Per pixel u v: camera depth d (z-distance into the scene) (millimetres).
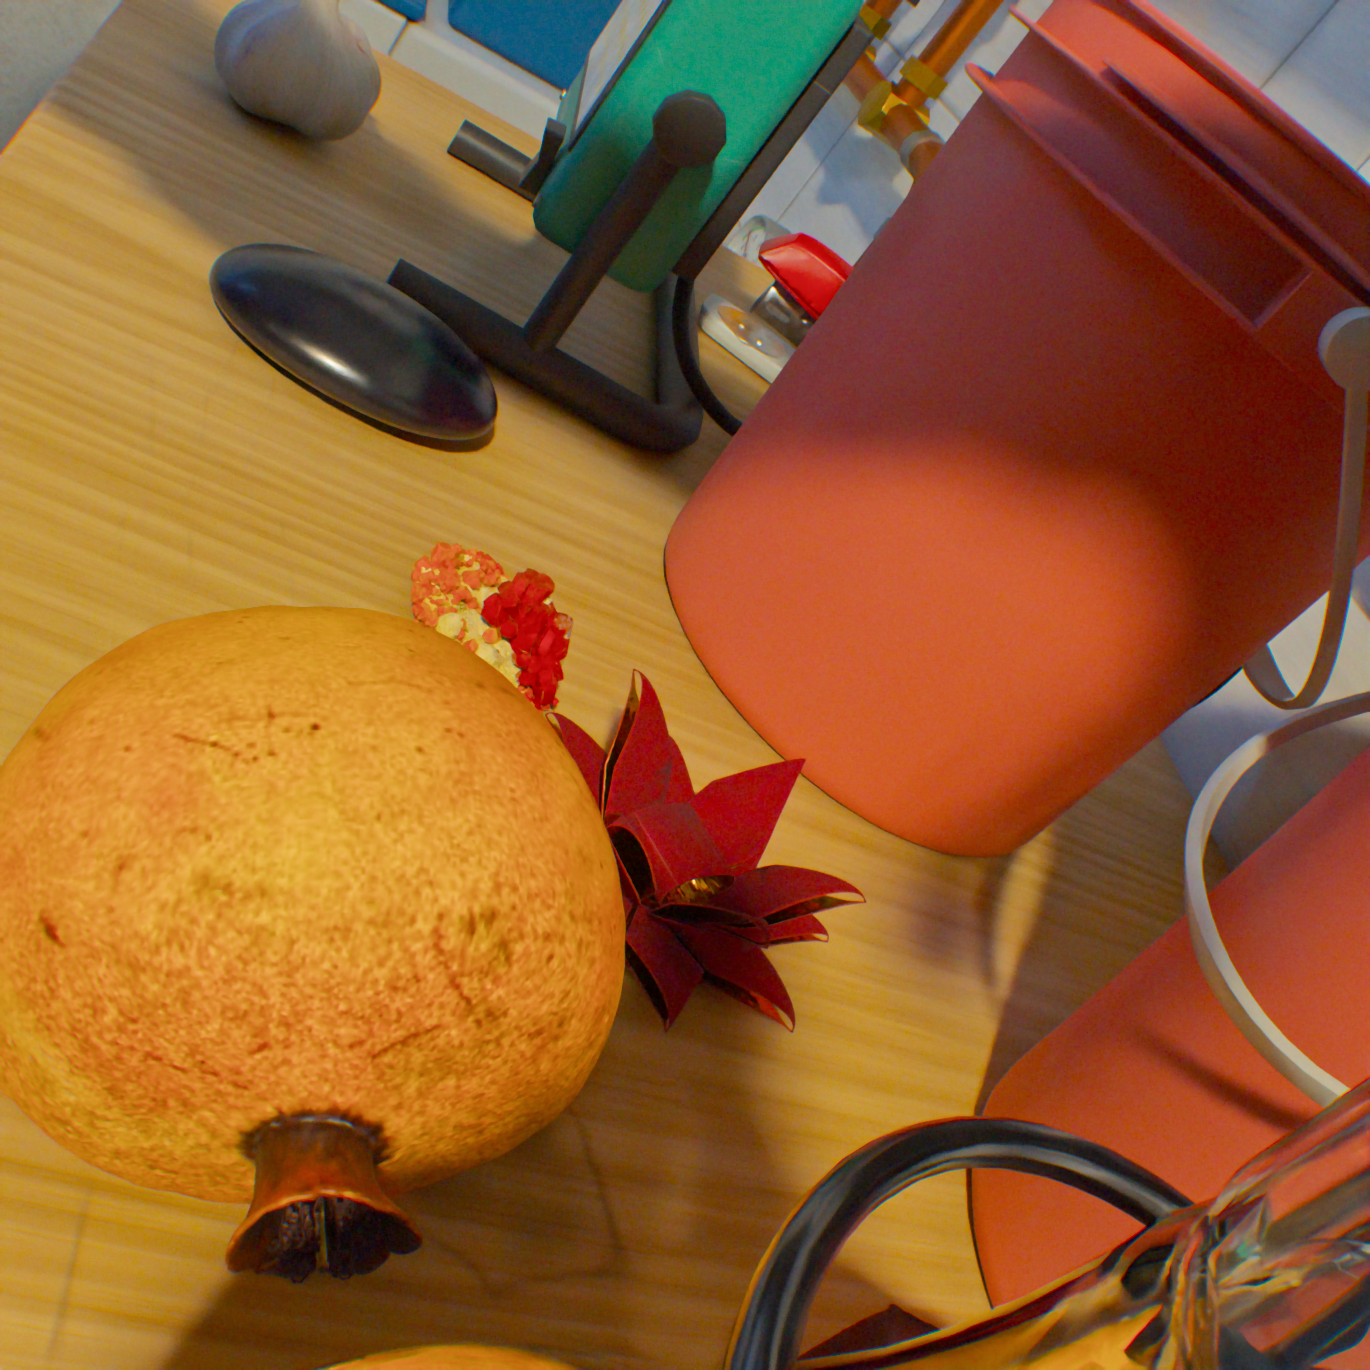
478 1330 197
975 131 324
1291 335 269
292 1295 183
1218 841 521
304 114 452
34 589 248
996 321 307
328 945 140
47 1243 167
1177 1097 241
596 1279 216
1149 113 279
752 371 575
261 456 322
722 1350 220
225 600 279
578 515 395
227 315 345
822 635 347
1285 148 263
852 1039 300
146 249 357
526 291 492
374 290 363
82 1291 166
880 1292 250
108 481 282
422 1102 153
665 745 297
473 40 1402
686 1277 227
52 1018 140
